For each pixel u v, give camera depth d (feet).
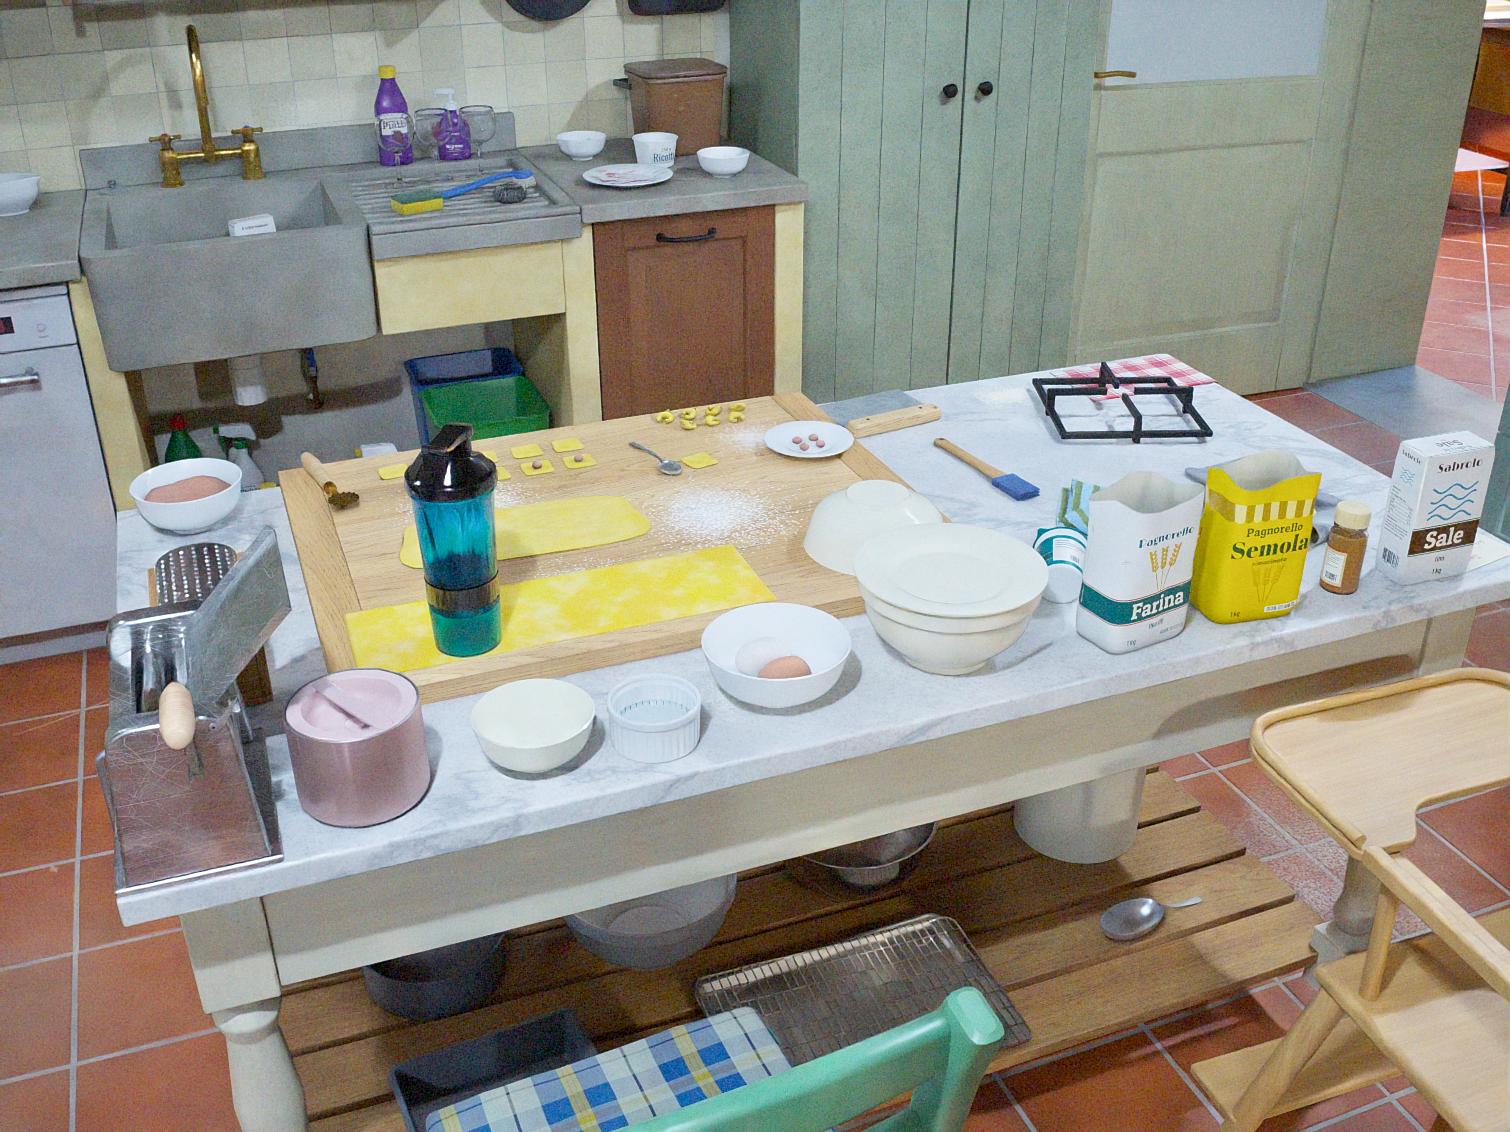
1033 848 7.486
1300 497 5.019
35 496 9.606
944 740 5.085
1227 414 6.988
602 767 4.470
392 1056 6.253
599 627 5.058
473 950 6.831
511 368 12.149
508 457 6.360
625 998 6.566
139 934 7.834
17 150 10.381
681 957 6.520
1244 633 5.164
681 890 7.065
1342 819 4.638
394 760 4.141
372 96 11.139
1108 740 5.394
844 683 4.887
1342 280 14.772
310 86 10.941
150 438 11.170
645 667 4.981
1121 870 7.334
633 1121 4.751
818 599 5.236
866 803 5.080
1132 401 7.137
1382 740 5.101
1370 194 14.419
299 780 4.177
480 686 4.827
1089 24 11.491
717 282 10.771
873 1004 6.522
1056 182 12.016
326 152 11.123
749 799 4.875
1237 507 4.999
